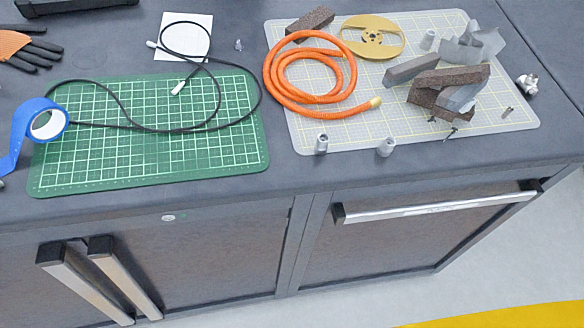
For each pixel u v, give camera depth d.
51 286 1.046
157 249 0.982
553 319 1.712
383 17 1.101
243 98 0.907
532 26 1.158
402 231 1.216
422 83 0.918
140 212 0.761
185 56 0.960
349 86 0.936
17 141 0.747
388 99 0.948
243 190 0.778
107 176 0.764
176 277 1.180
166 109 0.868
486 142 0.904
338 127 0.886
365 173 0.827
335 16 1.105
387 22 1.090
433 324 1.646
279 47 0.983
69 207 0.726
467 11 1.176
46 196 0.731
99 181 0.757
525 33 1.139
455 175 0.886
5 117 0.821
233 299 1.504
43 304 1.142
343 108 0.919
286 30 1.023
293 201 0.879
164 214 0.813
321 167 0.825
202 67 0.936
